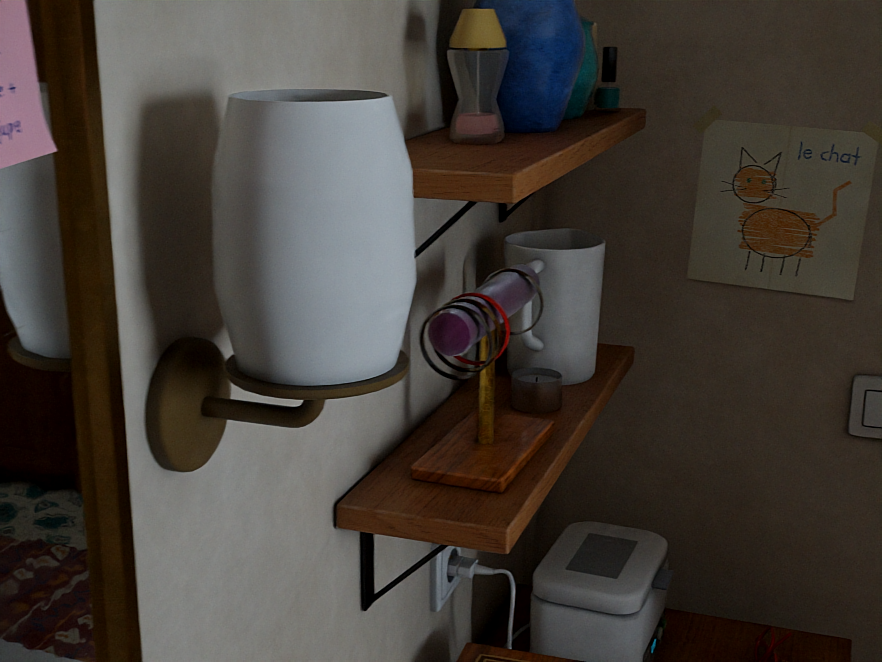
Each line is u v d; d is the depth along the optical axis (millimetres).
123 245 717
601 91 1386
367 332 703
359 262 684
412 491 1083
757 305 1570
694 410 1635
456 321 1024
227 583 884
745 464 1632
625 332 1639
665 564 1531
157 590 791
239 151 678
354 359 707
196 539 834
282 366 704
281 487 955
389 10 1075
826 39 1460
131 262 726
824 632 1657
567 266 1331
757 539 1654
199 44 777
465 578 1479
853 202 1497
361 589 1145
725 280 1573
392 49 1091
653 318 1621
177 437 766
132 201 721
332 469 1050
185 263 785
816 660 1524
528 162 985
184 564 821
